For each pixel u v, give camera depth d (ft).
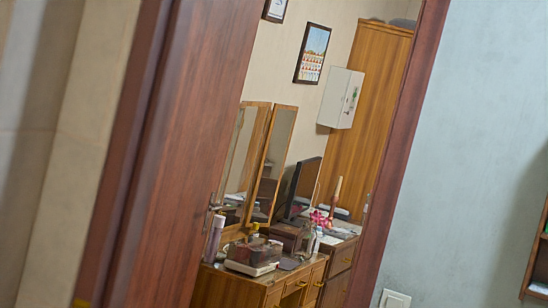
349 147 20.293
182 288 13.421
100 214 4.978
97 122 4.955
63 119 5.013
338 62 19.634
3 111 4.557
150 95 5.002
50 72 4.834
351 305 9.713
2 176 4.692
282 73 16.619
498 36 9.240
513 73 9.208
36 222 5.074
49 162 5.043
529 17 9.153
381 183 9.590
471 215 9.357
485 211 9.317
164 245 12.480
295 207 17.567
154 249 12.231
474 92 9.319
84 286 5.015
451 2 9.363
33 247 5.083
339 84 19.112
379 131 20.094
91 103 4.963
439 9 9.379
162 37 4.955
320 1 17.503
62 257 5.034
